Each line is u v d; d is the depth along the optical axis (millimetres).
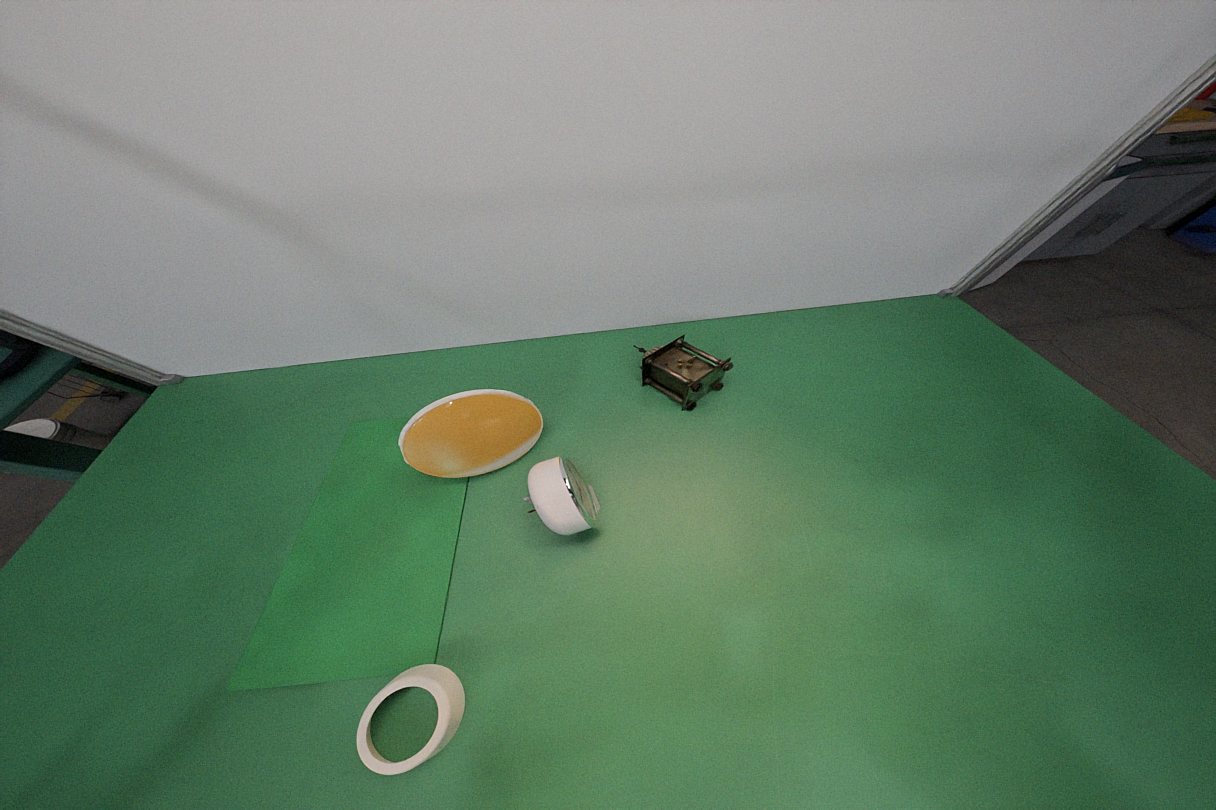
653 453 544
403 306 590
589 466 532
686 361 569
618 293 639
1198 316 1894
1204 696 353
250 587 434
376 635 397
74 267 448
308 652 388
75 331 538
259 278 502
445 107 356
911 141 461
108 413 1616
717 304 710
